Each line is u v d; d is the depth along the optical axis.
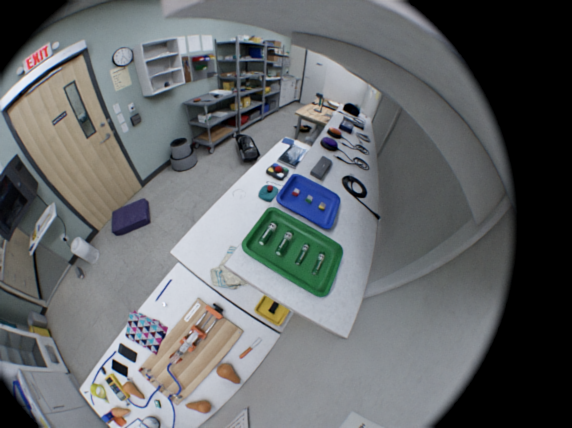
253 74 2.118
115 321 1.206
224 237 0.874
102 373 0.421
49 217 0.857
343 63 0.058
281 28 0.052
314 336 0.329
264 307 0.678
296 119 3.320
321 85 3.276
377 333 0.142
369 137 0.560
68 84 0.526
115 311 1.263
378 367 0.094
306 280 0.249
